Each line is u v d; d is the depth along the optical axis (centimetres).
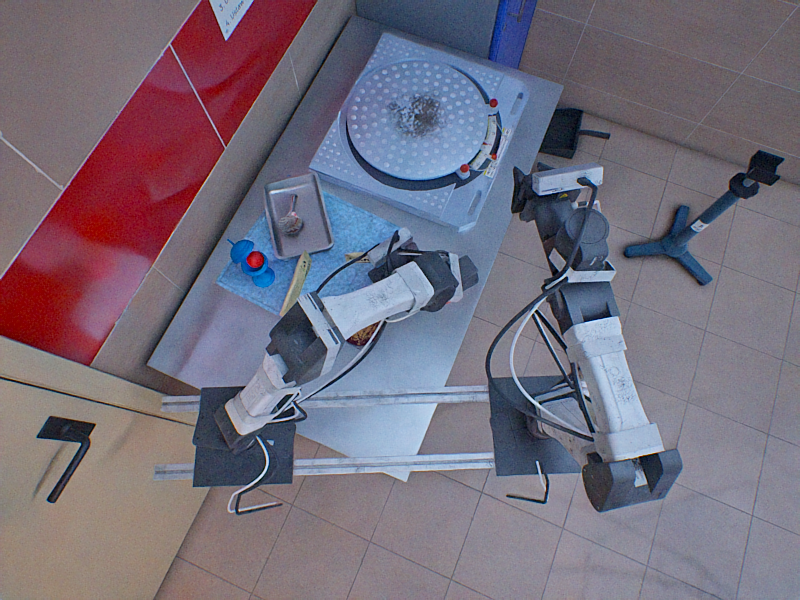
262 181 131.9
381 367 116.8
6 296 76.9
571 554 186.2
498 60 159.6
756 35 183.2
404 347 118.3
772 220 228.9
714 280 219.8
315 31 135.3
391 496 192.3
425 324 120.0
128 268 100.7
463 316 120.7
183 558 185.5
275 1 113.2
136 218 97.4
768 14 175.5
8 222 72.6
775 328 213.2
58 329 89.3
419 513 190.4
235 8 101.0
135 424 125.4
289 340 79.7
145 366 119.5
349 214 128.6
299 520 189.6
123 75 81.8
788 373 207.3
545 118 138.2
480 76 138.9
